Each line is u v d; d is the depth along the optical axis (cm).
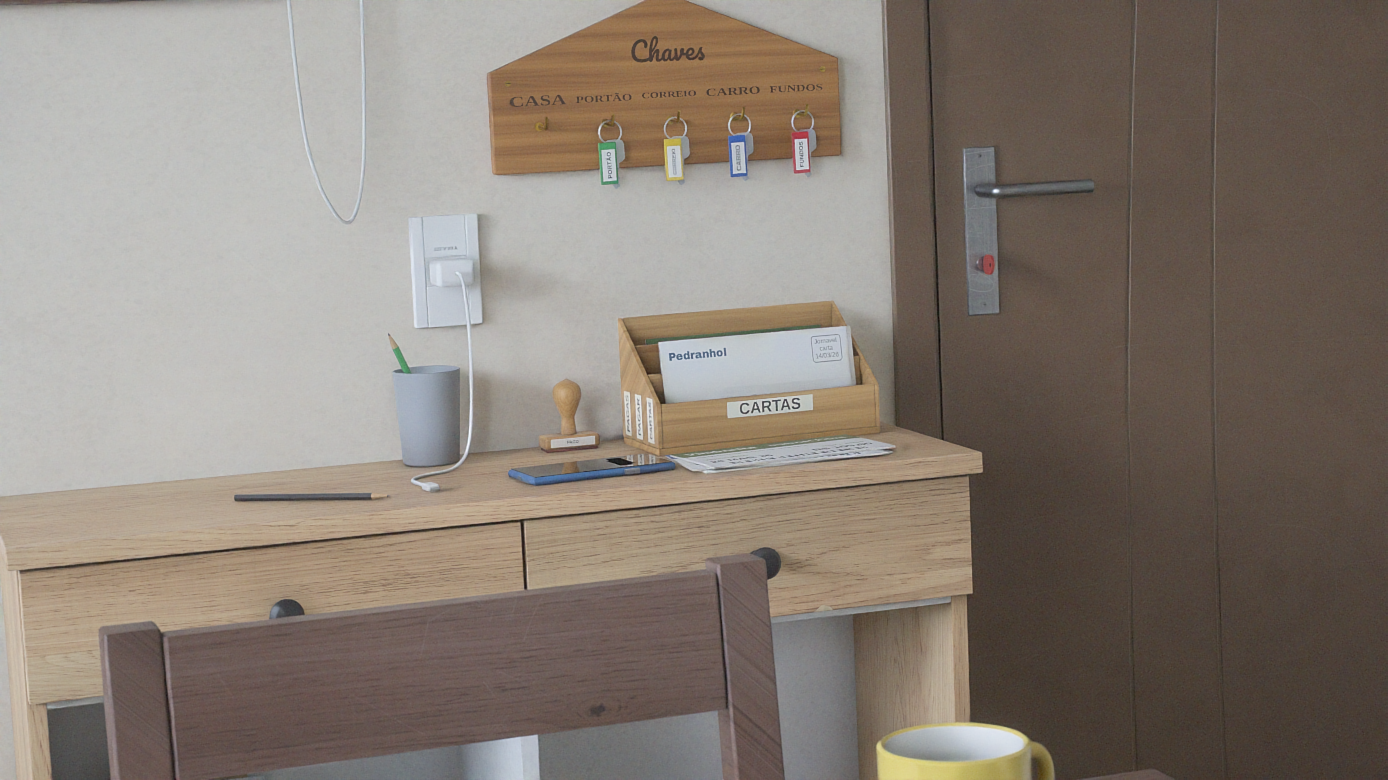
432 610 154.2
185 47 267.1
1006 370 301.4
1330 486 317.3
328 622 152.1
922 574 265.2
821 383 280.6
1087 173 302.1
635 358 275.7
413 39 274.7
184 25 266.8
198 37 267.4
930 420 297.5
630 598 158.3
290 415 274.6
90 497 261.0
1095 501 307.0
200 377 271.1
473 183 278.4
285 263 272.7
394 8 273.7
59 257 265.2
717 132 285.2
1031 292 301.4
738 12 286.1
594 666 157.5
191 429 271.4
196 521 243.9
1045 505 304.9
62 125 263.9
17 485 266.2
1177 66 304.5
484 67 277.5
